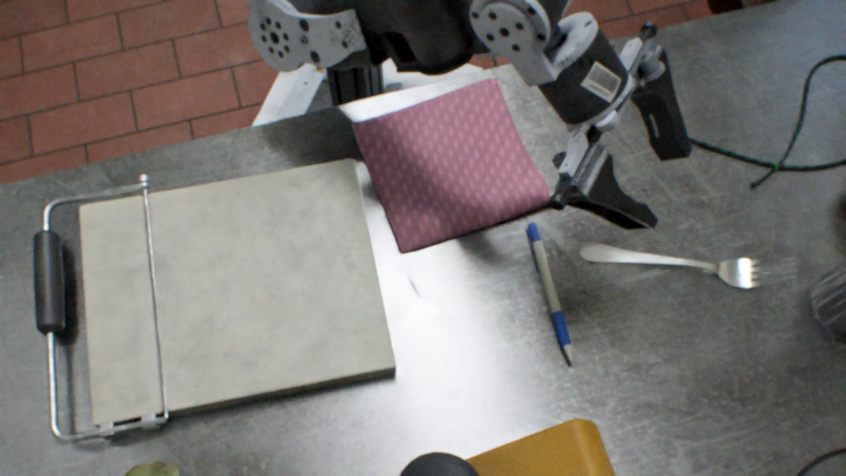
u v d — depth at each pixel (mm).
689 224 685
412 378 641
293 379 622
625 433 621
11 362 653
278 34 609
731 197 694
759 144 712
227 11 1895
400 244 675
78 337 659
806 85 731
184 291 651
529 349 647
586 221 688
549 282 659
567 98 528
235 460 620
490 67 1822
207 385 621
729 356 642
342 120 731
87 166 719
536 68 508
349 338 633
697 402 629
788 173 701
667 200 694
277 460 619
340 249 662
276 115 1222
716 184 699
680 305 659
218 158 719
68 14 1904
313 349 630
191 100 1806
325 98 1113
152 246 667
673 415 625
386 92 1155
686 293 662
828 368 636
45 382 646
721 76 739
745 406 627
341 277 652
